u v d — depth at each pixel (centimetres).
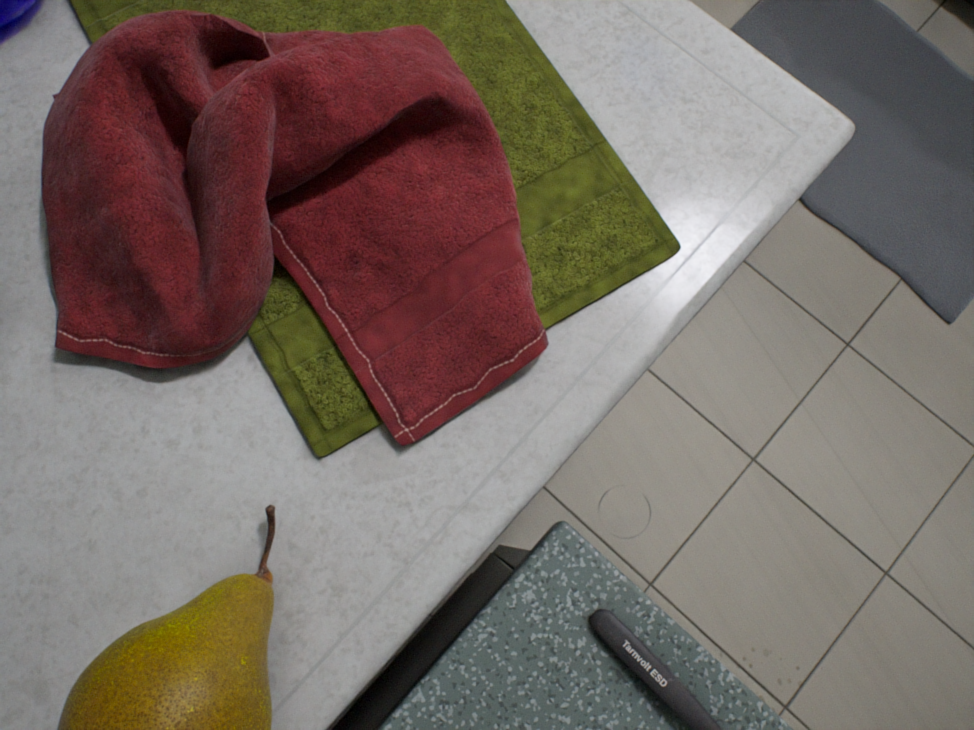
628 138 38.0
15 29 39.5
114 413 34.4
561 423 34.3
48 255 36.3
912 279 139.5
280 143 32.0
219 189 31.3
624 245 36.2
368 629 32.1
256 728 26.9
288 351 34.8
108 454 33.9
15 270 36.1
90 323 34.3
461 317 34.1
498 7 39.6
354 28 39.2
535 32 39.6
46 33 39.5
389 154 34.6
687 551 128.0
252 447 34.0
